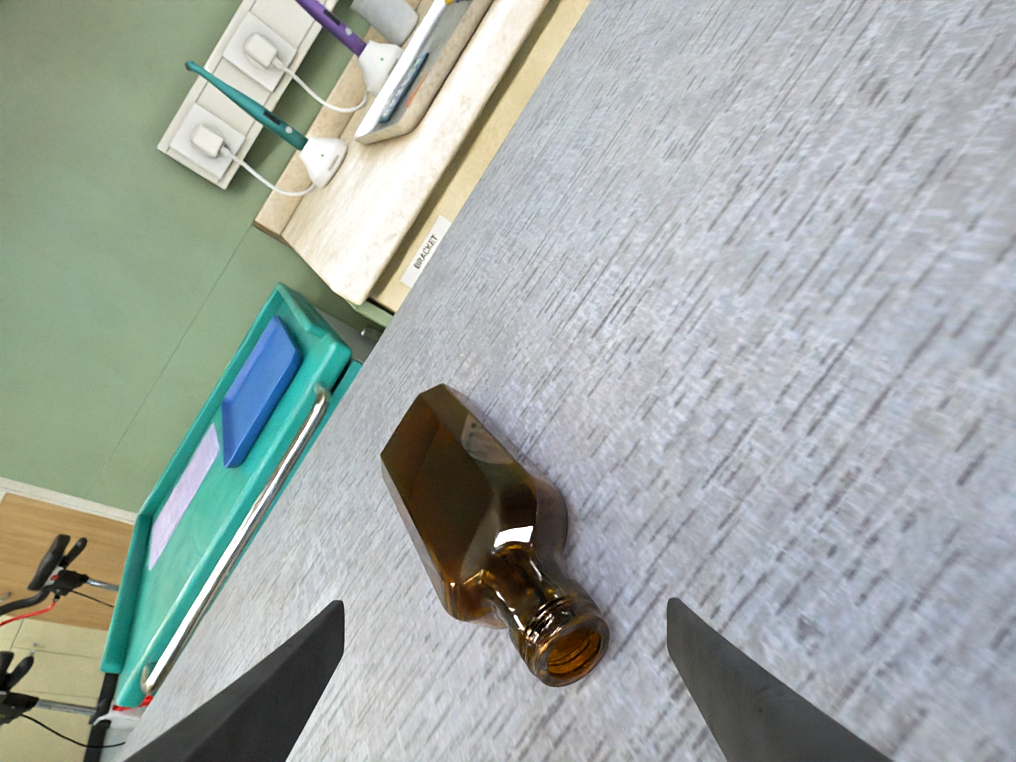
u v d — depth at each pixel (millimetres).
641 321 232
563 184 341
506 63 564
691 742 145
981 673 111
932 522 128
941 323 146
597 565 193
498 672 205
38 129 872
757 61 252
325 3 936
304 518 412
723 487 171
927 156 170
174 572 738
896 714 118
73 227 928
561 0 589
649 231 256
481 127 593
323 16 812
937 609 121
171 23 902
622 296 249
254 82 927
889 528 134
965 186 157
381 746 235
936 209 160
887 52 199
